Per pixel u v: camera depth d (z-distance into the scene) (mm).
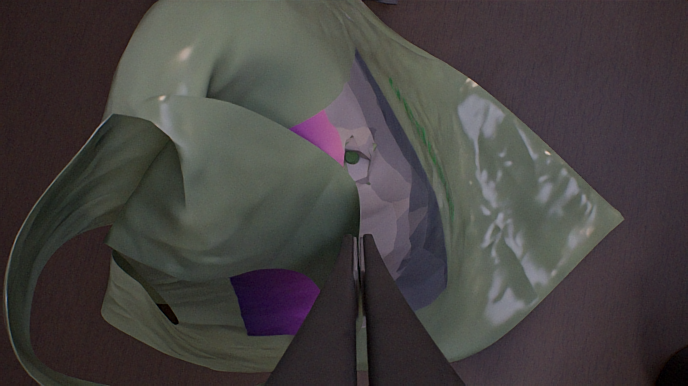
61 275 368
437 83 361
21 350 150
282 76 174
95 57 381
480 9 375
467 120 364
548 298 356
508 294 351
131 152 169
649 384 350
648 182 361
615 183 362
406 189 243
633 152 363
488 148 363
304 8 198
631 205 360
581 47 371
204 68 143
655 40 369
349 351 130
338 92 196
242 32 156
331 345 131
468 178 360
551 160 357
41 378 139
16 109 379
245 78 162
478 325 345
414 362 123
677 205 359
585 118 366
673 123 364
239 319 278
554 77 369
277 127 165
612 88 367
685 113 364
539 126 367
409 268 274
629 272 356
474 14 375
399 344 130
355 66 225
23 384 362
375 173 217
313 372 121
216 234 159
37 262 177
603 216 347
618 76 368
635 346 352
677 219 358
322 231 213
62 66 381
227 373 359
